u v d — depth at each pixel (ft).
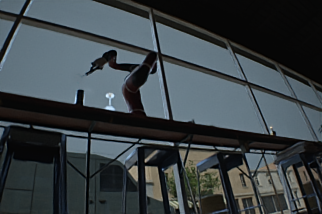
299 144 6.692
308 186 17.673
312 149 6.634
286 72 17.289
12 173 14.225
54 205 3.675
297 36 17.292
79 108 4.543
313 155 6.897
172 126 5.700
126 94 5.917
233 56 12.685
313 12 15.170
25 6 7.021
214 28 13.405
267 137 7.391
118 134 5.676
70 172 16.364
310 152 6.742
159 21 11.994
